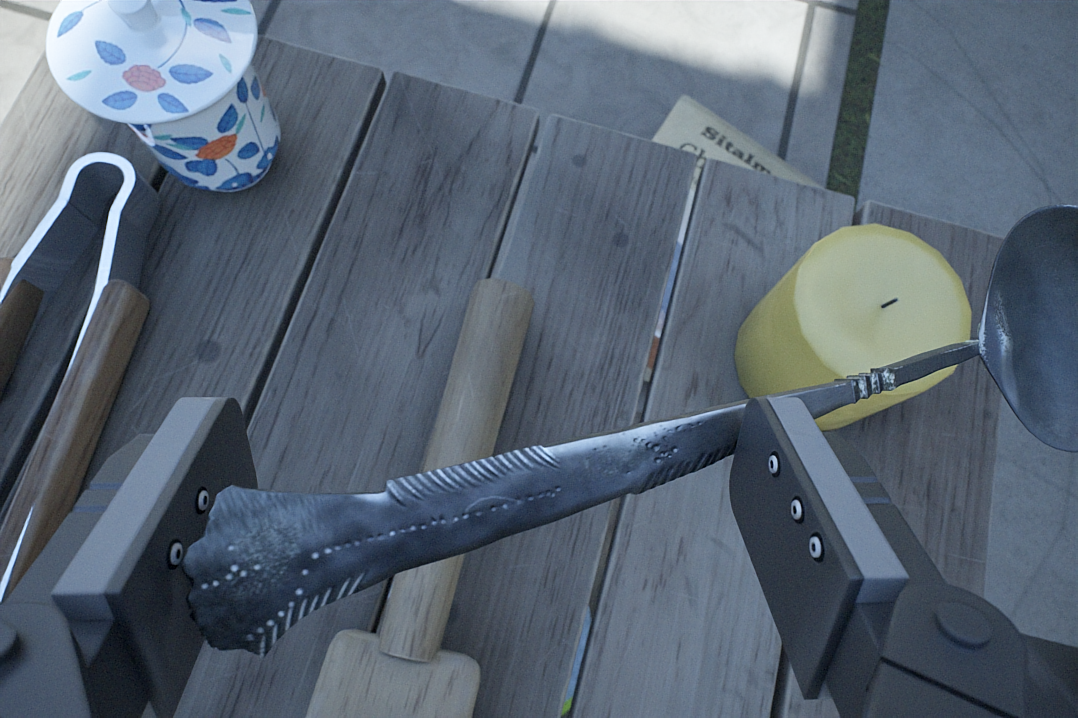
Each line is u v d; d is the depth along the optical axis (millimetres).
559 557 322
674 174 381
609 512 330
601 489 107
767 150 1060
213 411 98
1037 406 146
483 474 100
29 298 326
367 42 1120
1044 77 1184
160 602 81
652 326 356
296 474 324
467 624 312
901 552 87
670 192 377
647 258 366
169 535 83
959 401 354
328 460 327
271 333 343
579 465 105
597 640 314
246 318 344
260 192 363
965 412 353
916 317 281
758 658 316
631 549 326
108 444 324
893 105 1149
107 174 343
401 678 269
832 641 83
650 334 355
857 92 1153
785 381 307
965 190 1113
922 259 286
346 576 92
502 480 101
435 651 276
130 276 336
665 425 111
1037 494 984
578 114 1108
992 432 351
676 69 1143
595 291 359
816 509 87
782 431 100
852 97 1149
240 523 87
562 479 104
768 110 1133
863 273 285
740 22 1177
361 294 350
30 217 350
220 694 297
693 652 315
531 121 384
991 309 142
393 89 384
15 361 327
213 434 96
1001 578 949
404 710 264
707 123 1045
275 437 328
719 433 115
